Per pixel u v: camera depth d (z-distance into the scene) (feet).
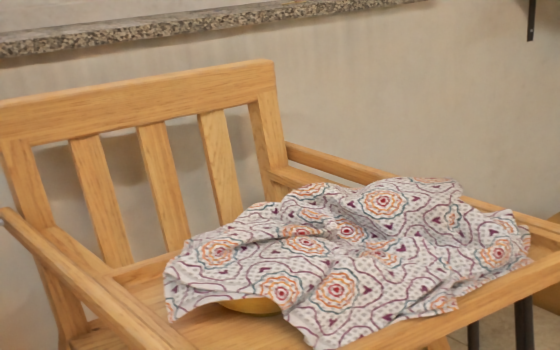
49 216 2.707
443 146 4.862
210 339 1.816
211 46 3.500
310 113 4.036
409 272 1.868
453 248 2.151
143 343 1.714
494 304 1.905
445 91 4.679
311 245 1.892
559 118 5.622
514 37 4.927
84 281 2.045
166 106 2.867
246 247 1.916
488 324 5.378
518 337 4.491
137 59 3.287
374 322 1.770
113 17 3.489
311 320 1.707
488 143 5.163
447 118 4.786
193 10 3.719
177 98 2.883
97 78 3.201
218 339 1.813
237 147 3.806
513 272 1.971
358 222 2.224
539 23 5.045
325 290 1.752
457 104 4.799
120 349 2.783
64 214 3.330
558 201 6.053
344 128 4.237
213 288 1.720
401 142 4.588
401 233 2.168
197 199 3.763
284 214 2.176
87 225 3.422
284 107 3.907
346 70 4.090
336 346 1.711
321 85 4.015
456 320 1.827
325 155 3.095
